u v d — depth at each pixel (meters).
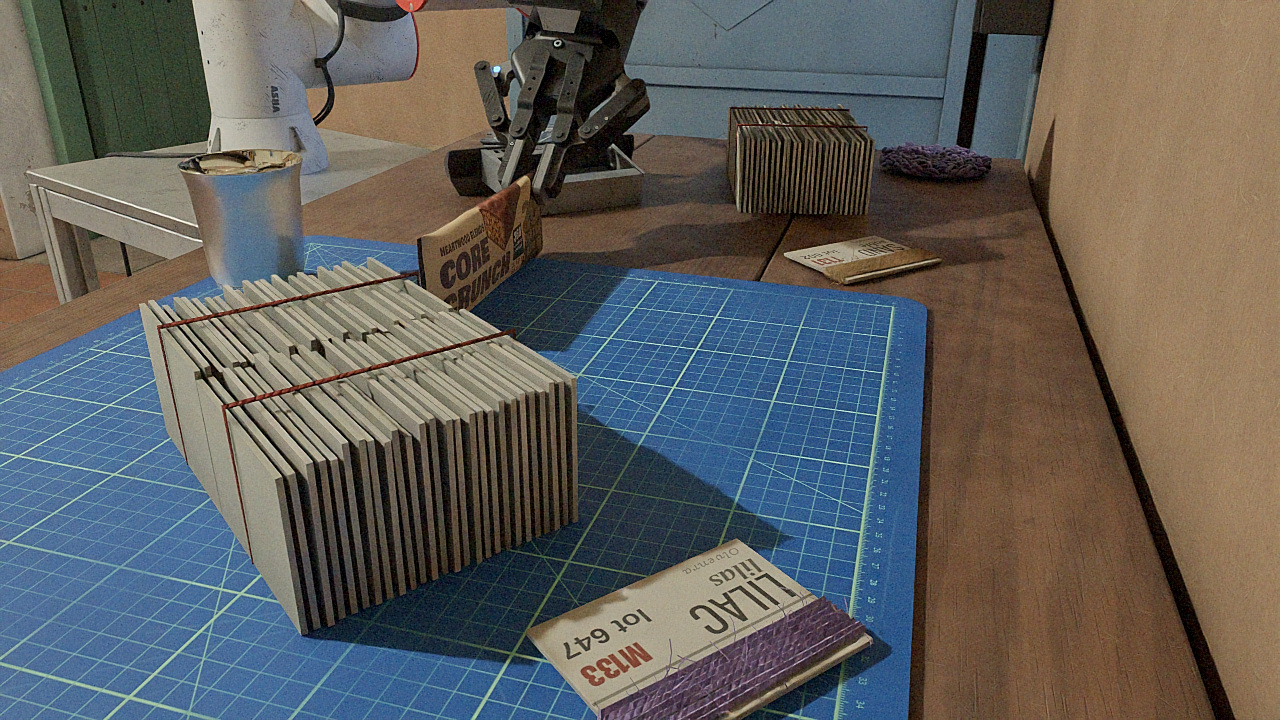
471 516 0.331
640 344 0.520
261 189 0.545
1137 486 0.429
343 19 1.152
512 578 0.330
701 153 0.996
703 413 0.446
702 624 0.301
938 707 0.282
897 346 0.522
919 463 0.406
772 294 0.596
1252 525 0.296
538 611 0.314
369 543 0.306
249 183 0.539
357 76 1.230
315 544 0.294
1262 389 0.302
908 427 0.436
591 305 0.574
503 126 0.654
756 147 0.767
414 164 0.932
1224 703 0.299
